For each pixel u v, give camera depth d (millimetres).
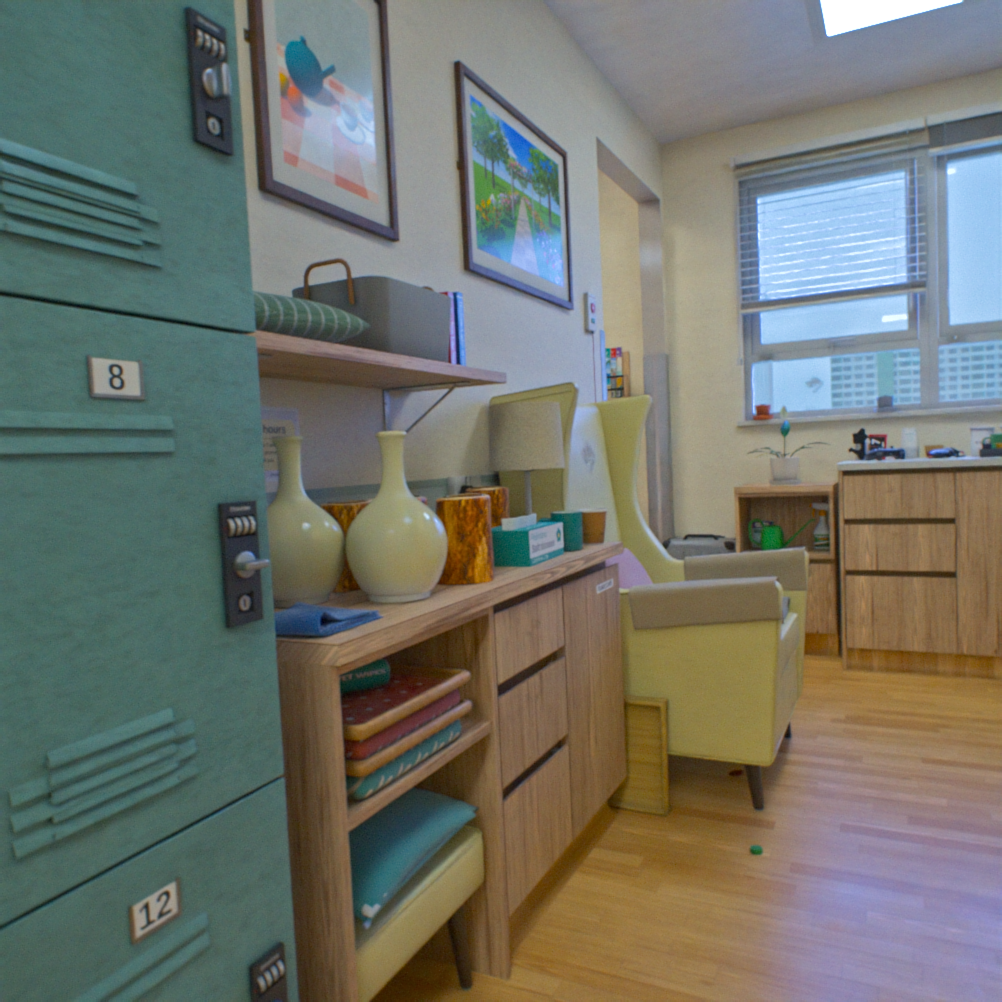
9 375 663
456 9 2262
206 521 847
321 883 1094
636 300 4297
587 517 2051
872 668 3444
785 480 3784
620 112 3580
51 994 686
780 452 3752
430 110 2128
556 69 2917
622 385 4357
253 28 1528
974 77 3543
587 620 1912
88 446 723
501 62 2514
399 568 1305
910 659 3390
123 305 761
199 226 845
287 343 1229
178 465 816
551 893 1790
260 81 1534
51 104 700
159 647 791
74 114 719
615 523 2803
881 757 2483
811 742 2635
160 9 805
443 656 1516
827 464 3927
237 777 880
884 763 2435
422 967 1554
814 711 2940
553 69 2892
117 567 751
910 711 2892
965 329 3685
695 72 3407
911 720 2799
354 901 1159
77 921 709
